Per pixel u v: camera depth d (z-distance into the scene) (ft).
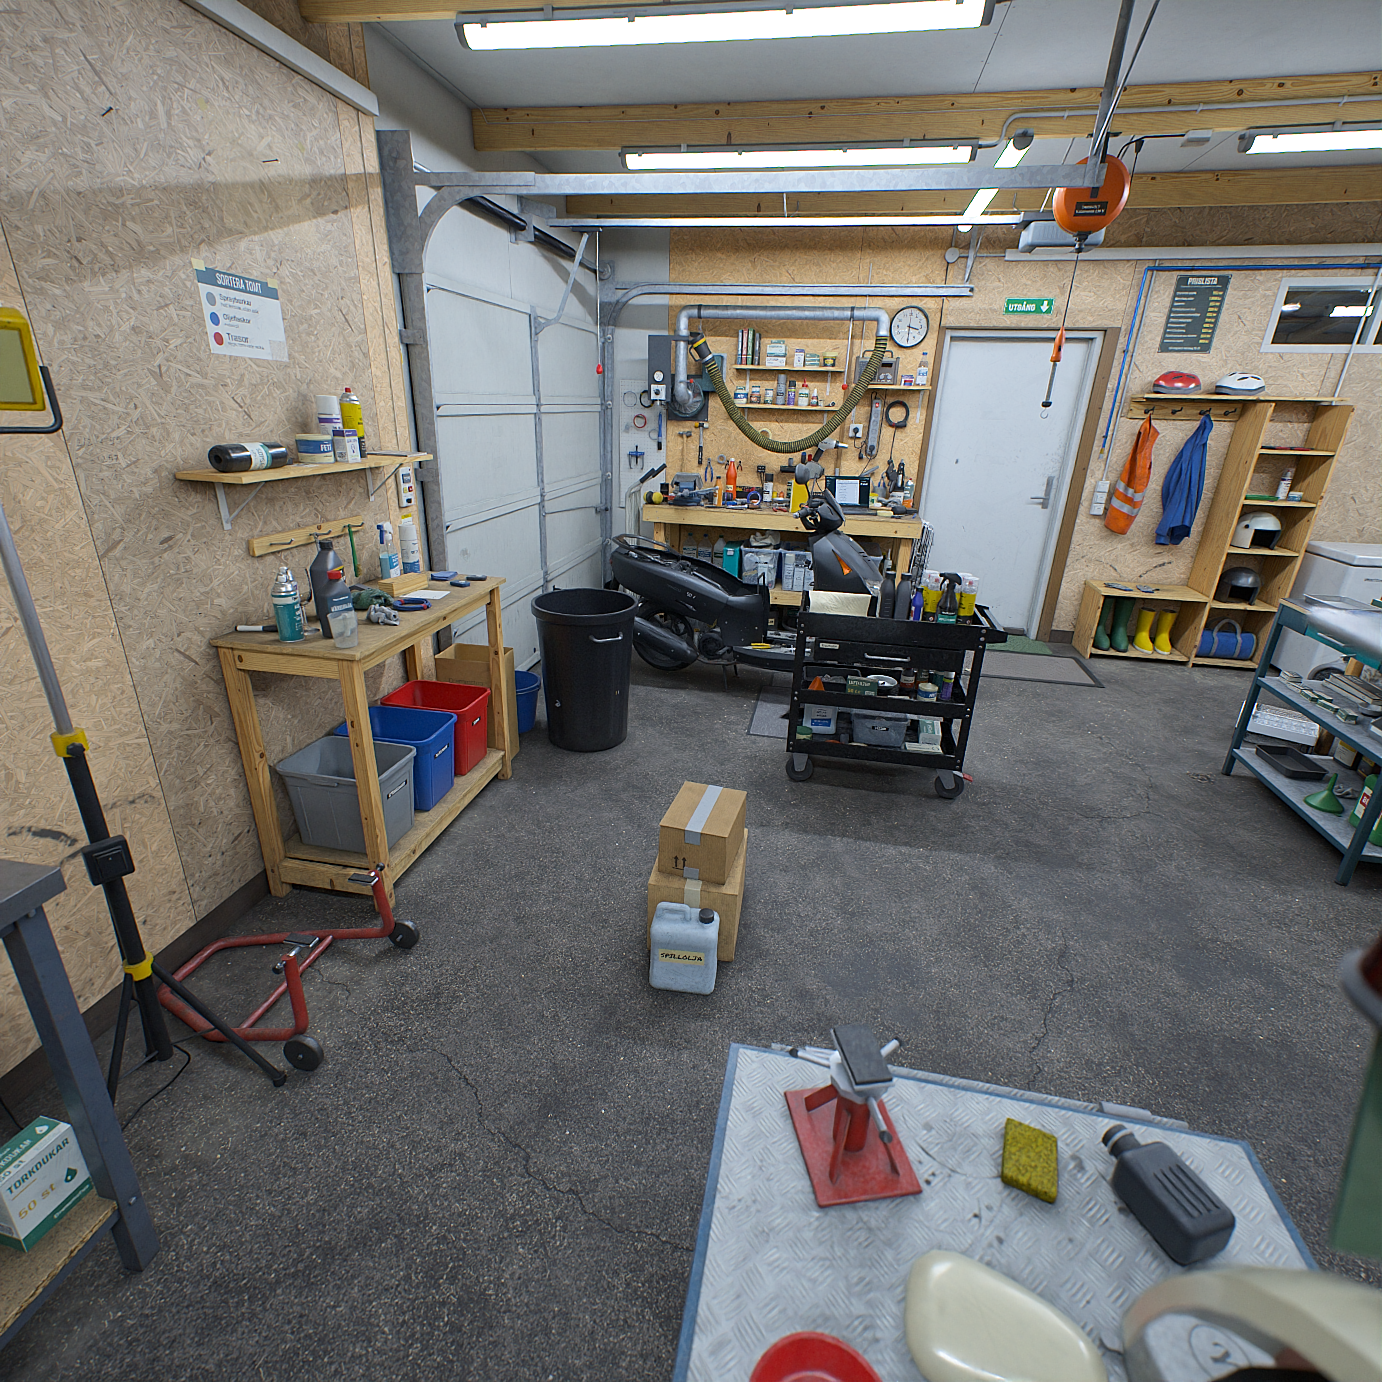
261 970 7.010
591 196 14.381
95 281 5.613
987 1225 2.787
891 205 13.519
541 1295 4.592
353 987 6.842
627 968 7.168
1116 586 16.294
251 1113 5.658
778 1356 2.308
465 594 8.751
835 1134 3.030
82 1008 6.094
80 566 5.691
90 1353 4.297
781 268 15.991
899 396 16.449
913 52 8.615
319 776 7.562
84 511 5.681
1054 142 11.357
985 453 16.924
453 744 9.176
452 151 10.423
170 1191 5.119
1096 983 7.224
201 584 6.775
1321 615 0.974
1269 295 14.620
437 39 8.754
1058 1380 2.314
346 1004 6.654
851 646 9.769
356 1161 5.332
